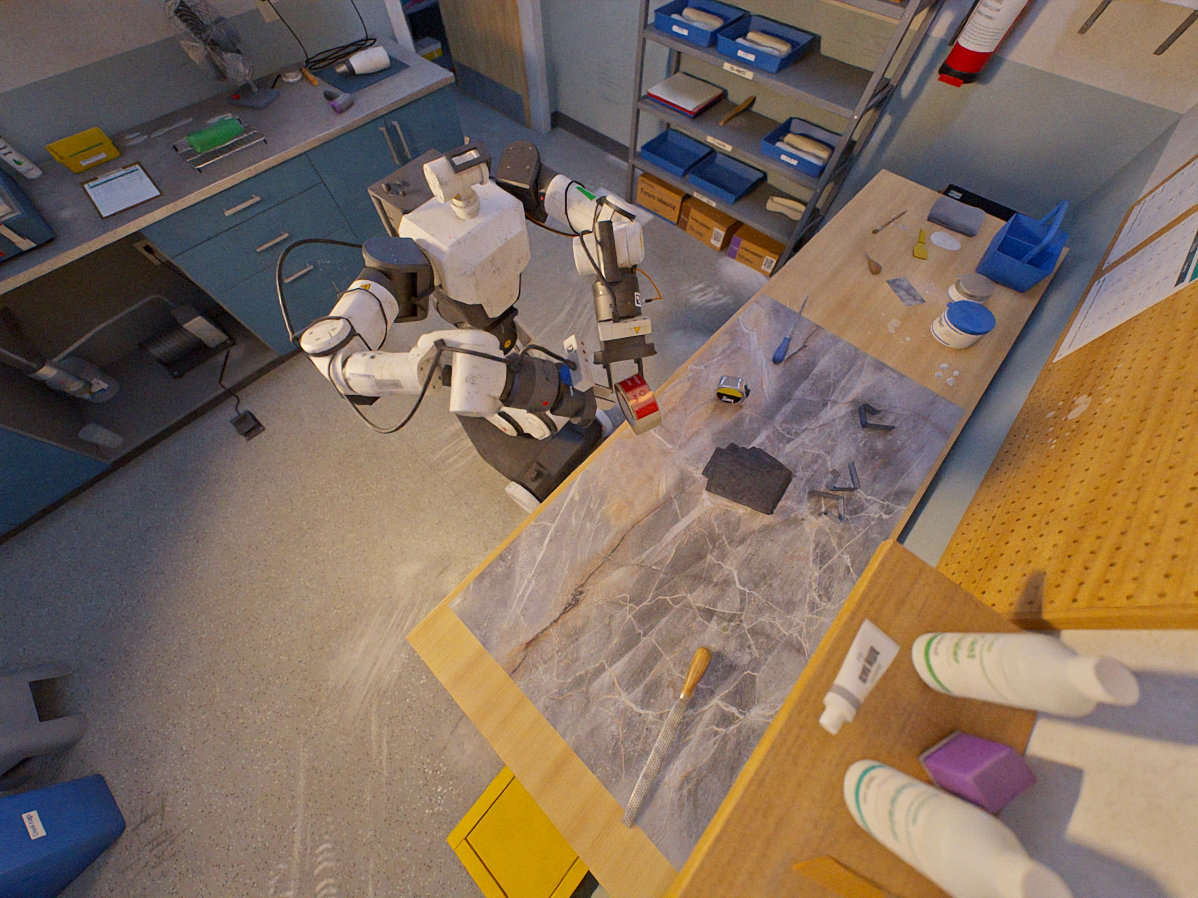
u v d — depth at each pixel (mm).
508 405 601
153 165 1558
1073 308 1011
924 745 397
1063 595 457
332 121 1692
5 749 1300
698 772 706
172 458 1959
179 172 1538
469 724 1488
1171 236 809
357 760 1442
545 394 603
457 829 979
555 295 2426
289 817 1373
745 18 1891
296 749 1456
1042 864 328
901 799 320
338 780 1417
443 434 2015
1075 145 1556
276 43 1839
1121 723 349
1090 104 1471
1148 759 319
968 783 340
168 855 1332
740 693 758
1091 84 1442
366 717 1498
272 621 1641
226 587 1699
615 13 2373
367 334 687
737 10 1933
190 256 1601
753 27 1933
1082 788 340
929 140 1825
